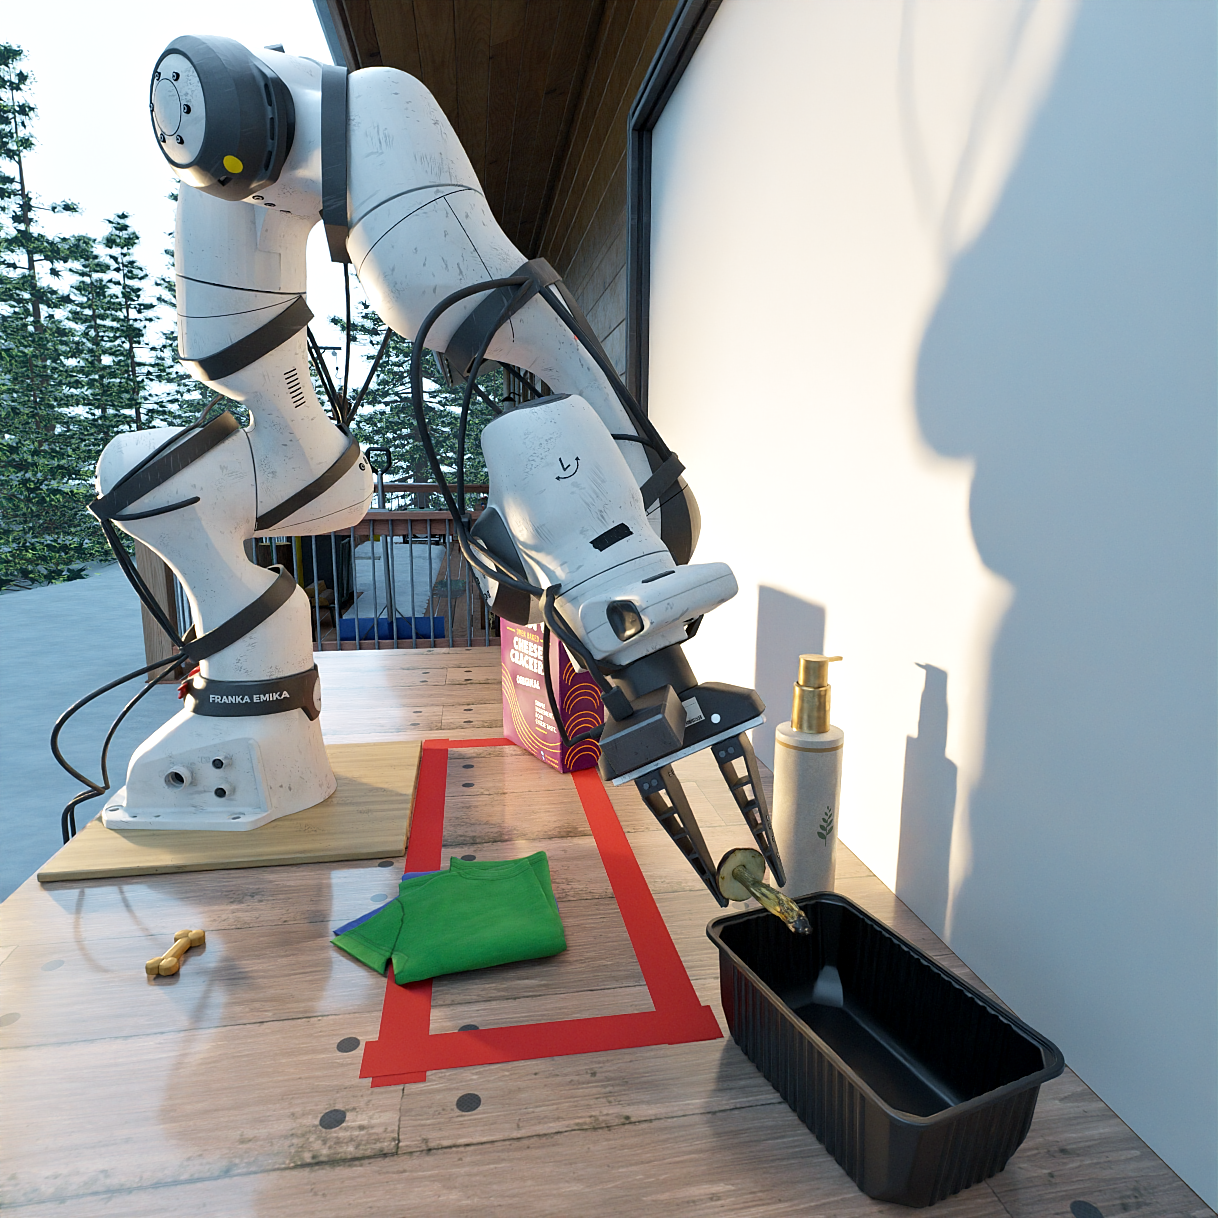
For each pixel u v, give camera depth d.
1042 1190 0.407
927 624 0.632
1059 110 0.479
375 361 0.877
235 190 0.594
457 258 0.556
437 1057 0.497
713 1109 0.458
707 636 1.223
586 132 3.655
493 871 0.695
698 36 1.167
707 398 1.193
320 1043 0.509
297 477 0.790
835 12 0.760
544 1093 0.469
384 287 0.565
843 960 0.553
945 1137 0.382
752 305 0.997
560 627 0.455
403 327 0.589
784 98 0.884
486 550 0.539
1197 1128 0.404
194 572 0.772
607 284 3.203
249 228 0.677
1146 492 0.425
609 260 3.145
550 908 0.627
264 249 0.687
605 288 3.252
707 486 1.204
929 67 0.611
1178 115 0.400
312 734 0.854
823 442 0.808
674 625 0.491
